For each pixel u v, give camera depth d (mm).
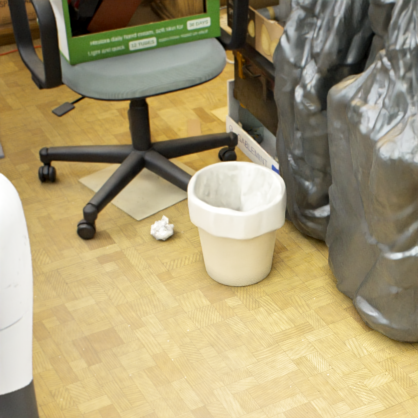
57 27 2760
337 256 2904
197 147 3366
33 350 2762
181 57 2984
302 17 2802
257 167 2979
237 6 2997
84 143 3539
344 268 2888
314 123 2875
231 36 3078
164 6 3134
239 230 2824
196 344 2811
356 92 2599
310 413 2639
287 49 2829
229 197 3038
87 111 3698
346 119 2683
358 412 2649
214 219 2819
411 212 2555
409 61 2444
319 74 2806
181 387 2686
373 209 2618
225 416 2616
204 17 3035
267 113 3326
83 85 2881
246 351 2800
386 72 2501
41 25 2733
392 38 2443
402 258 2637
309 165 2978
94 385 2676
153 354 2773
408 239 2610
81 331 2828
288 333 2863
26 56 3014
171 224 3158
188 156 3509
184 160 3490
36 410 892
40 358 2741
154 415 2607
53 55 2805
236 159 3476
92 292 2953
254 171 2986
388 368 2777
